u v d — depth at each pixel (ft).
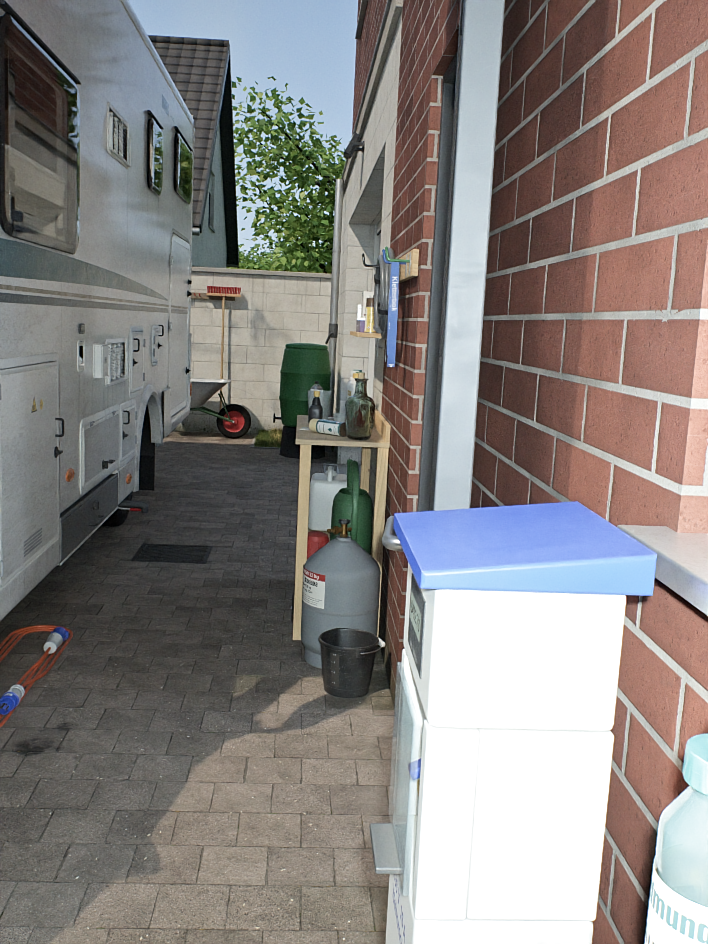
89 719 9.897
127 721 9.897
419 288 9.808
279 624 13.304
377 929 6.684
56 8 10.961
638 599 3.239
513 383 5.284
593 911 2.653
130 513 20.187
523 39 5.365
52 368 11.325
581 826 2.608
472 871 2.615
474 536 2.761
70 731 9.597
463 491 3.507
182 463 27.364
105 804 8.200
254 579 15.539
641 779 3.144
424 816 2.580
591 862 2.628
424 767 2.565
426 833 2.588
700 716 2.712
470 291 3.394
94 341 13.703
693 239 2.895
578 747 2.570
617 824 3.353
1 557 9.643
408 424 10.318
